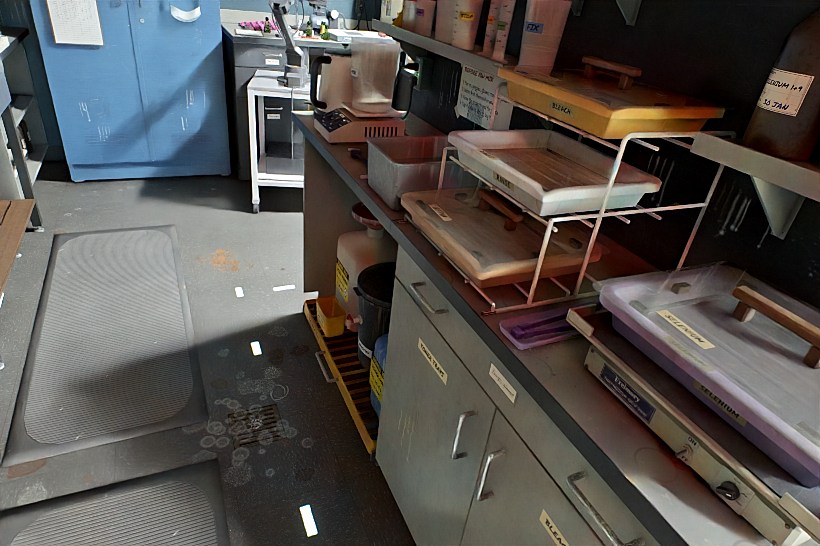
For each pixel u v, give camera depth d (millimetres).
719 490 553
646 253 1085
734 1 861
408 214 1157
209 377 1857
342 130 1512
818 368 567
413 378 1174
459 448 1008
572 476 672
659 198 1039
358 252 1926
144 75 2992
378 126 1552
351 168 1376
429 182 1154
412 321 1138
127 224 2771
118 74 2938
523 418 797
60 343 1919
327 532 1403
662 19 984
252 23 3362
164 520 1378
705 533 537
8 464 1469
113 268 2386
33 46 3079
